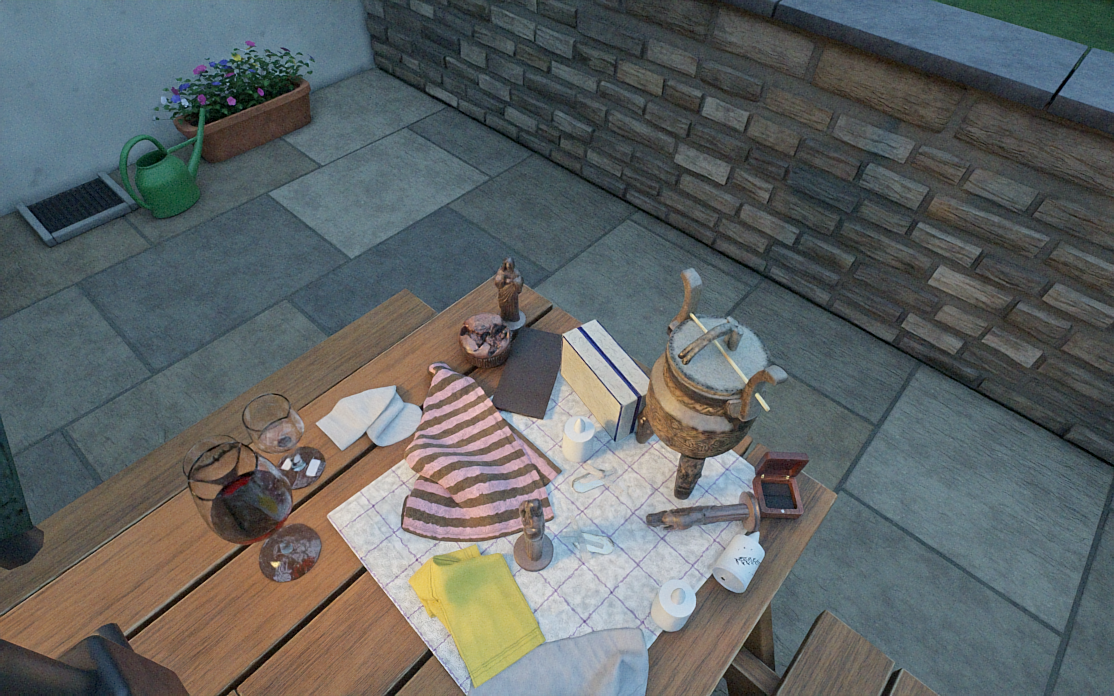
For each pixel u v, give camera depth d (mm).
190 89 2424
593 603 757
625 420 869
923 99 1564
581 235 2380
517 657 711
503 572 773
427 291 2153
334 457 882
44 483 1636
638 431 886
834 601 1501
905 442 1807
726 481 873
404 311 1484
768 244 2171
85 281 2133
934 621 1478
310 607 748
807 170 1910
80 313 2034
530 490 845
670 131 2181
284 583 765
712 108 2004
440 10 2631
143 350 1942
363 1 2985
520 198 2520
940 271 1798
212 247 2266
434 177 2596
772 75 1814
